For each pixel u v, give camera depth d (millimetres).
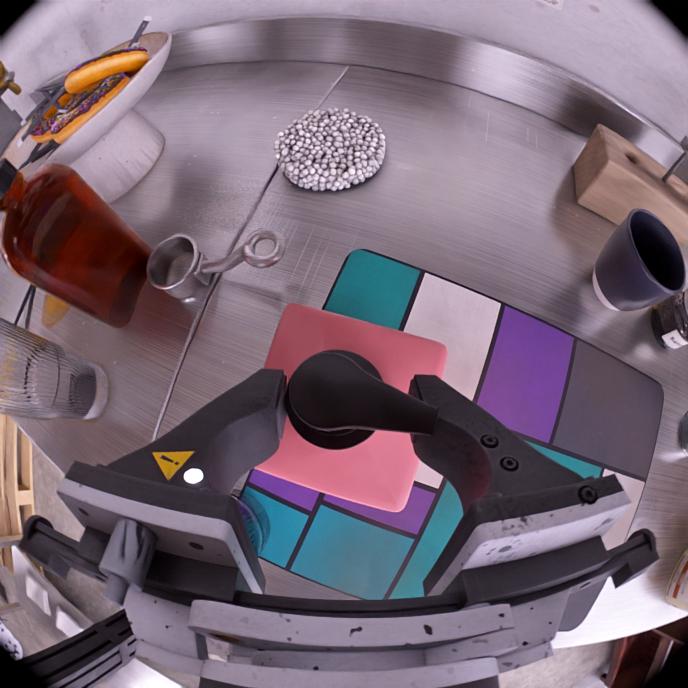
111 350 296
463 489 95
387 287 291
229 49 392
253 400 103
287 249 310
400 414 89
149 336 297
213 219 326
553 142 338
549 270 290
